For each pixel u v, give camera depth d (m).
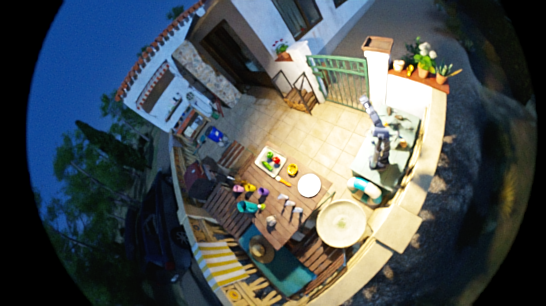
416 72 0.897
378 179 1.099
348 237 0.916
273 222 1.136
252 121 3.306
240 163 2.825
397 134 0.953
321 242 1.103
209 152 3.634
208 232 1.501
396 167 1.052
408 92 1.062
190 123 4.379
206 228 1.549
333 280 0.692
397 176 1.010
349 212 1.035
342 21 3.017
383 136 0.634
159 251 1.761
